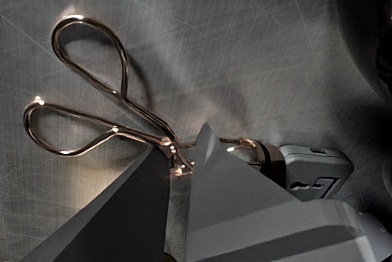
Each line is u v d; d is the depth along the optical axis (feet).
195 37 0.408
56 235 0.322
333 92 0.511
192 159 0.532
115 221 0.346
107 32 0.358
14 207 0.511
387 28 0.249
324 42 0.453
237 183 0.240
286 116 0.520
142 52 0.404
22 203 0.510
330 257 0.178
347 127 0.565
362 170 0.649
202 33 0.406
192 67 0.431
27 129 0.422
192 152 0.523
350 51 0.326
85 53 0.390
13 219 0.526
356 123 0.564
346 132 0.572
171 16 0.386
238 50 0.431
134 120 0.462
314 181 0.569
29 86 0.400
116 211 0.351
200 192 0.256
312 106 0.519
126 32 0.386
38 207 0.522
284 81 0.478
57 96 0.415
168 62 0.420
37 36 0.367
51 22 0.361
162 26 0.390
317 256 0.182
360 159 0.626
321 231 0.175
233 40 0.421
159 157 0.459
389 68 0.270
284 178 0.430
